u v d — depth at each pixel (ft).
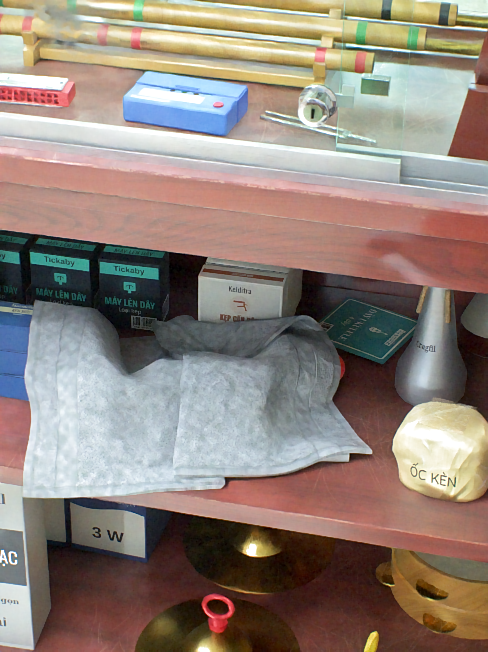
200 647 5.897
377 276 4.506
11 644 6.010
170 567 6.430
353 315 6.059
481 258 4.396
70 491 5.176
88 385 5.177
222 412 5.247
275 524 5.100
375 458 5.318
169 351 5.773
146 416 5.235
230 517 5.129
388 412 5.550
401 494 5.153
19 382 5.526
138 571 6.405
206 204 4.478
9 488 5.575
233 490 5.153
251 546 6.447
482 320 5.803
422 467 5.080
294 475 5.228
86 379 5.179
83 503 6.363
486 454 5.041
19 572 5.792
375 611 6.229
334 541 6.583
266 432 5.265
